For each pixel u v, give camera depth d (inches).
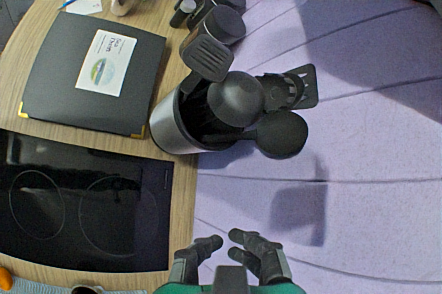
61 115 10.31
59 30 9.00
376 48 5.99
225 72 8.30
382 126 5.88
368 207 5.86
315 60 9.23
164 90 16.82
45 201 9.05
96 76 11.97
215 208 14.91
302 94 9.04
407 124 4.82
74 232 10.27
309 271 7.25
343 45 7.65
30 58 8.13
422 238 3.26
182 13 15.33
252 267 5.46
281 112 9.92
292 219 9.03
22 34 6.87
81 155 11.62
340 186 7.25
